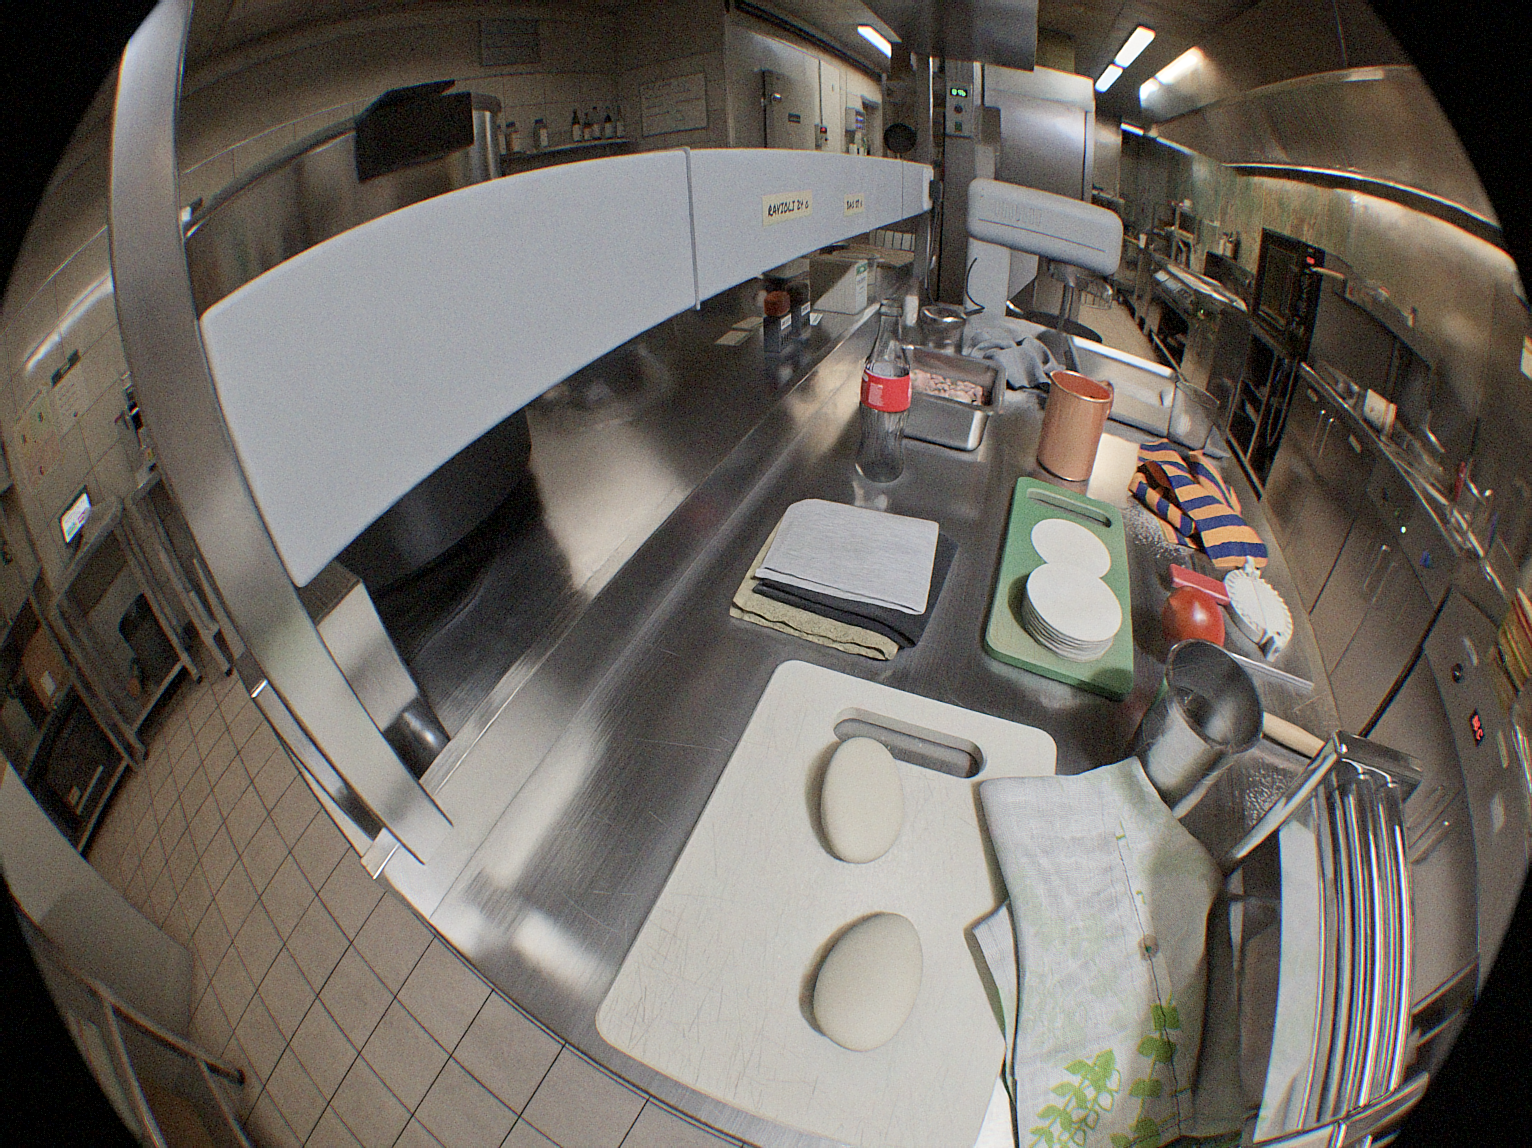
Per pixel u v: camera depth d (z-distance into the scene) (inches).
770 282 44.33
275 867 37.60
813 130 170.84
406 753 10.82
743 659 15.84
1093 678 13.95
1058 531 18.87
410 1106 24.09
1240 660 14.00
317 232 8.39
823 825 10.97
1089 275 43.32
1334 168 38.06
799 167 15.82
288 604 5.46
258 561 4.87
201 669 58.08
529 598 16.18
